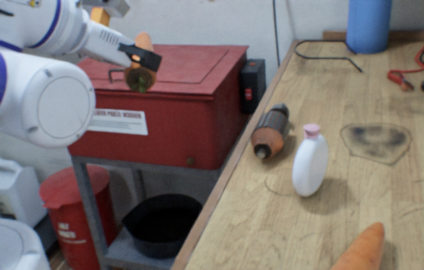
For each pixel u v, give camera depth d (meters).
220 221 0.680
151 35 1.601
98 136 1.316
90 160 1.390
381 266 0.573
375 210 0.669
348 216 0.663
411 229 0.627
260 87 1.382
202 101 1.145
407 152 0.799
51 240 2.008
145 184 1.954
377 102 0.984
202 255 0.620
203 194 1.874
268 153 0.787
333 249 0.607
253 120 0.963
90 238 1.786
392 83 1.065
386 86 1.054
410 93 1.009
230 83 1.269
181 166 1.268
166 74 1.258
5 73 0.472
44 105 0.484
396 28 1.328
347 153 0.814
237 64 1.322
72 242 1.787
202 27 1.524
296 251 0.610
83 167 1.429
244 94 1.363
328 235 0.632
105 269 1.622
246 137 0.900
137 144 1.282
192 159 1.239
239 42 1.507
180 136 1.220
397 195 0.696
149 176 1.924
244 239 0.640
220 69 1.261
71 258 1.844
